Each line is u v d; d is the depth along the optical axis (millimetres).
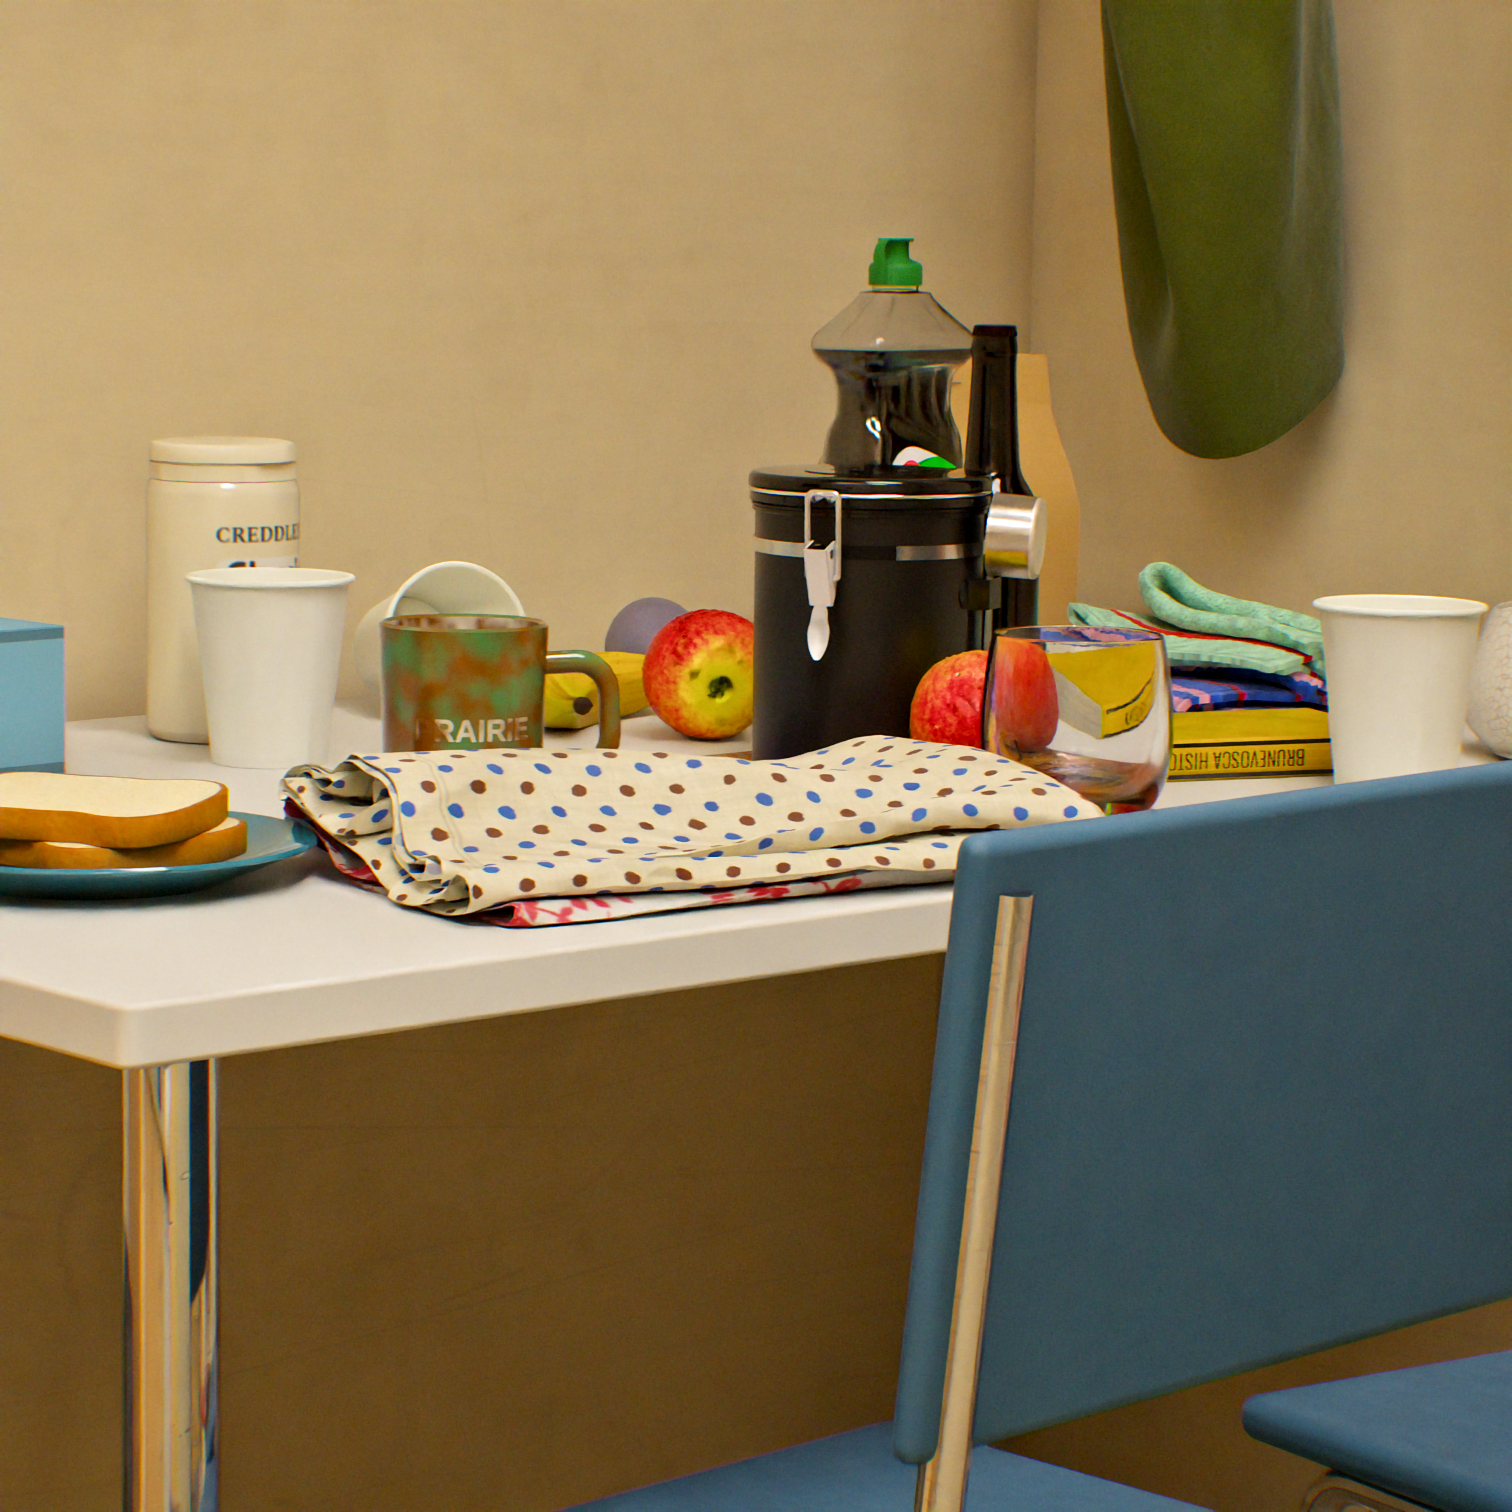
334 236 2659
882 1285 3061
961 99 2998
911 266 2573
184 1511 1772
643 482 2842
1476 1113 1741
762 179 2885
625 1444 2915
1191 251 2735
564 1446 2880
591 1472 2898
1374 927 1665
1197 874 1581
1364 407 2849
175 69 2571
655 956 1842
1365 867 1653
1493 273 2765
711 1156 2941
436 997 1766
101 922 1850
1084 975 1547
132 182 2559
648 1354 2921
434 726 2108
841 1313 3037
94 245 2546
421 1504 2804
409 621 2164
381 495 2702
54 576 2550
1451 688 2272
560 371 2787
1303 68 2751
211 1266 1769
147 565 2443
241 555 2417
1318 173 2780
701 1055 2926
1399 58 2808
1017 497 2301
